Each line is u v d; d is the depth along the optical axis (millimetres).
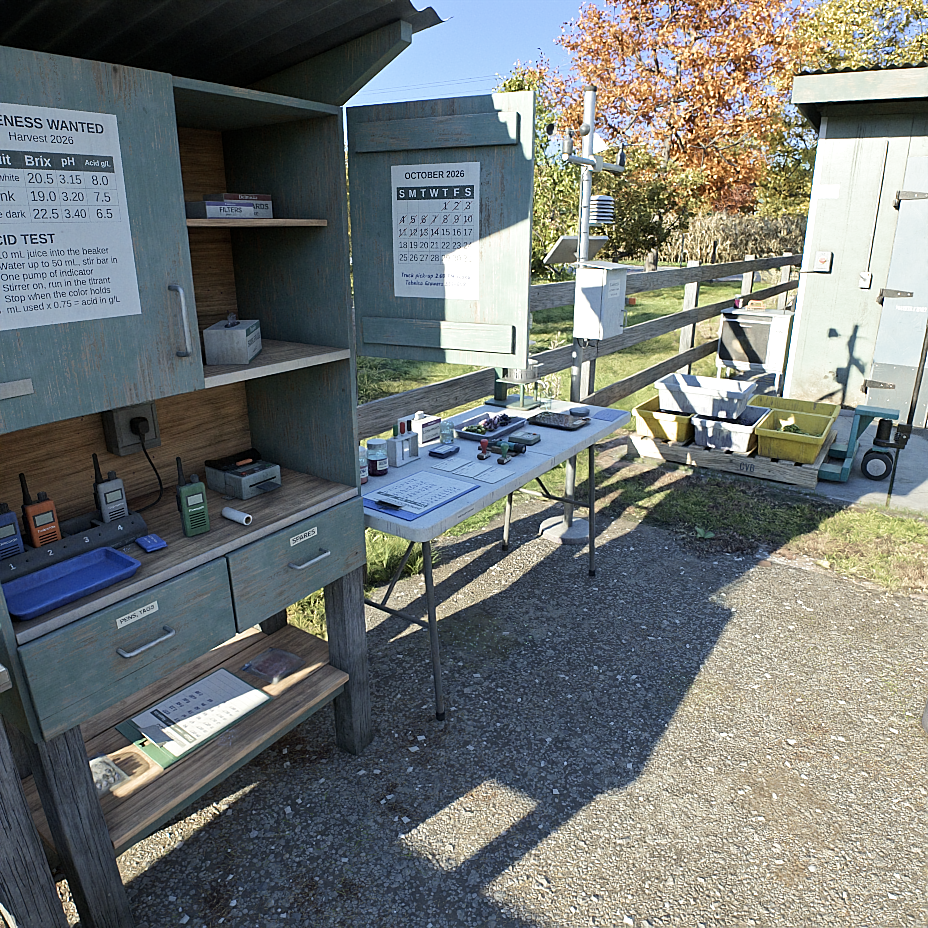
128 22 1145
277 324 1758
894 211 5118
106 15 1132
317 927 1475
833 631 2599
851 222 5307
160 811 1423
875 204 5176
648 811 1789
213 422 1839
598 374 7115
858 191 5219
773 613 2734
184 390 1261
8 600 1197
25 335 1010
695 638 2570
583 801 1825
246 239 1737
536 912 1513
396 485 2035
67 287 1048
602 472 4325
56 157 994
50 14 1093
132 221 1114
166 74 1108
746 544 3322
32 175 971
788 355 6188
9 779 1041
